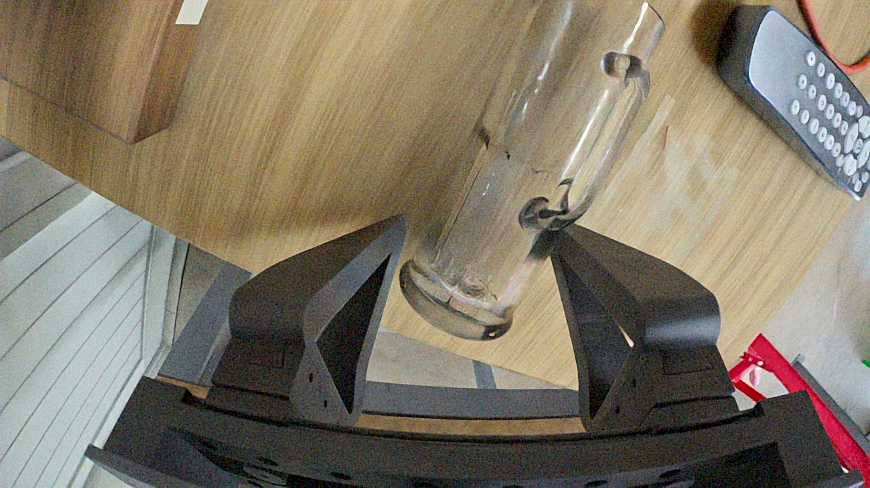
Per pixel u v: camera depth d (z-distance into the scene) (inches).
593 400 3.79
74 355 21.71
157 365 43.67
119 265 26.99
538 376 8.23
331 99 5.27
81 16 3.19
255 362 2.86
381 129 5.54
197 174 5.57
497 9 4.84
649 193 6.32
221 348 11.04
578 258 4.19
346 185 5.89
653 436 2.25
